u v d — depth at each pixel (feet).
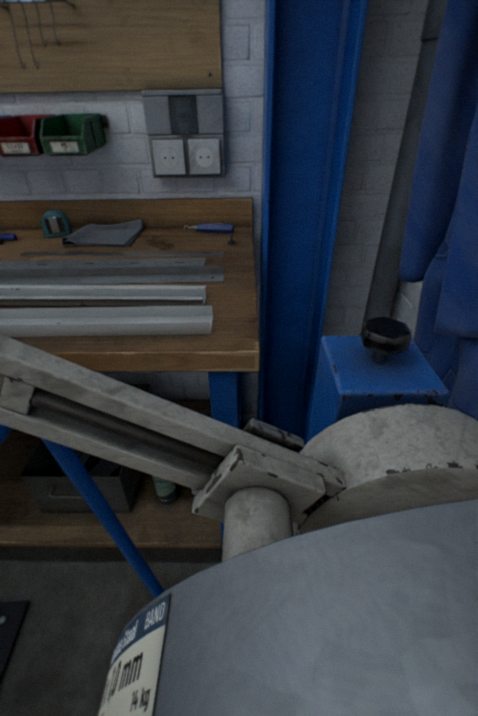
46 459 3.688
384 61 2.956
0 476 3.964
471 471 0.706
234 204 3.517
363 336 1.018
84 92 3.102
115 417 0.669
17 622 3.376
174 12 2.759
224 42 2.898
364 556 0.364
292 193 3.200
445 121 2.082
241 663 0.356
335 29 2.567
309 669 0.319
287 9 2.511
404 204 3.247
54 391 0.608
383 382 0.988
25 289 2.330
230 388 2.176
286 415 4.787
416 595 0.322
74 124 3.199
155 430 0.661
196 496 0.745
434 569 0.332
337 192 2.892
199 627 0.417
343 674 0.304
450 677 0.275
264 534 0.598
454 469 0.705
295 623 0.351
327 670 0.312
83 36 2.847
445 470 0.705
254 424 0.728
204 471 0.756
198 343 1.886
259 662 0.346
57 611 3.482
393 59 2.948
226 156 3.373
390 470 0.722
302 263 3.572
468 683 0.269
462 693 0.267
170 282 2.526
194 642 0.409
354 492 0.749
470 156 1.749
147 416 0.639
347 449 0.812
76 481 1.754
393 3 2.749
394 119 3.175
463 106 2.070
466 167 1.777
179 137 3.130
